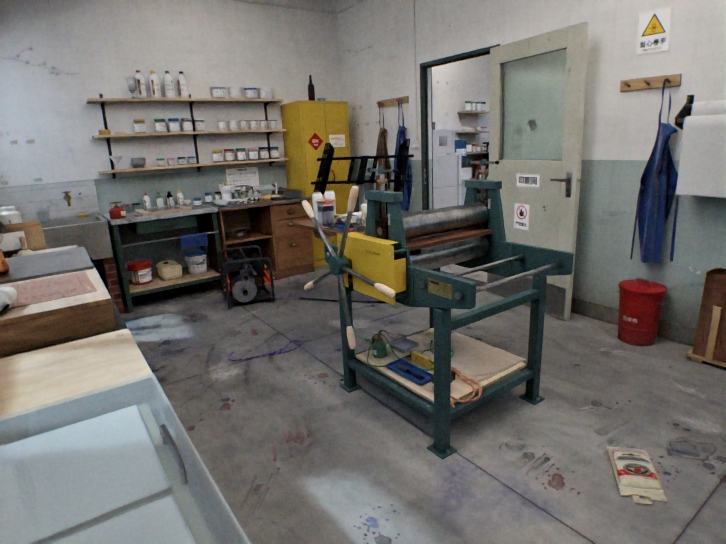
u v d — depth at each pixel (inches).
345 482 70.91
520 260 87.07
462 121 262.10
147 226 153.32
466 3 145.42
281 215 181.78
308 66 200.63
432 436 81.48
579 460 72.78
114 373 36.86
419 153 177.50
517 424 83.44
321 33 201.11
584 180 125.37
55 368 38.10
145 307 159.39
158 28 163.13
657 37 103.00
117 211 147.87
